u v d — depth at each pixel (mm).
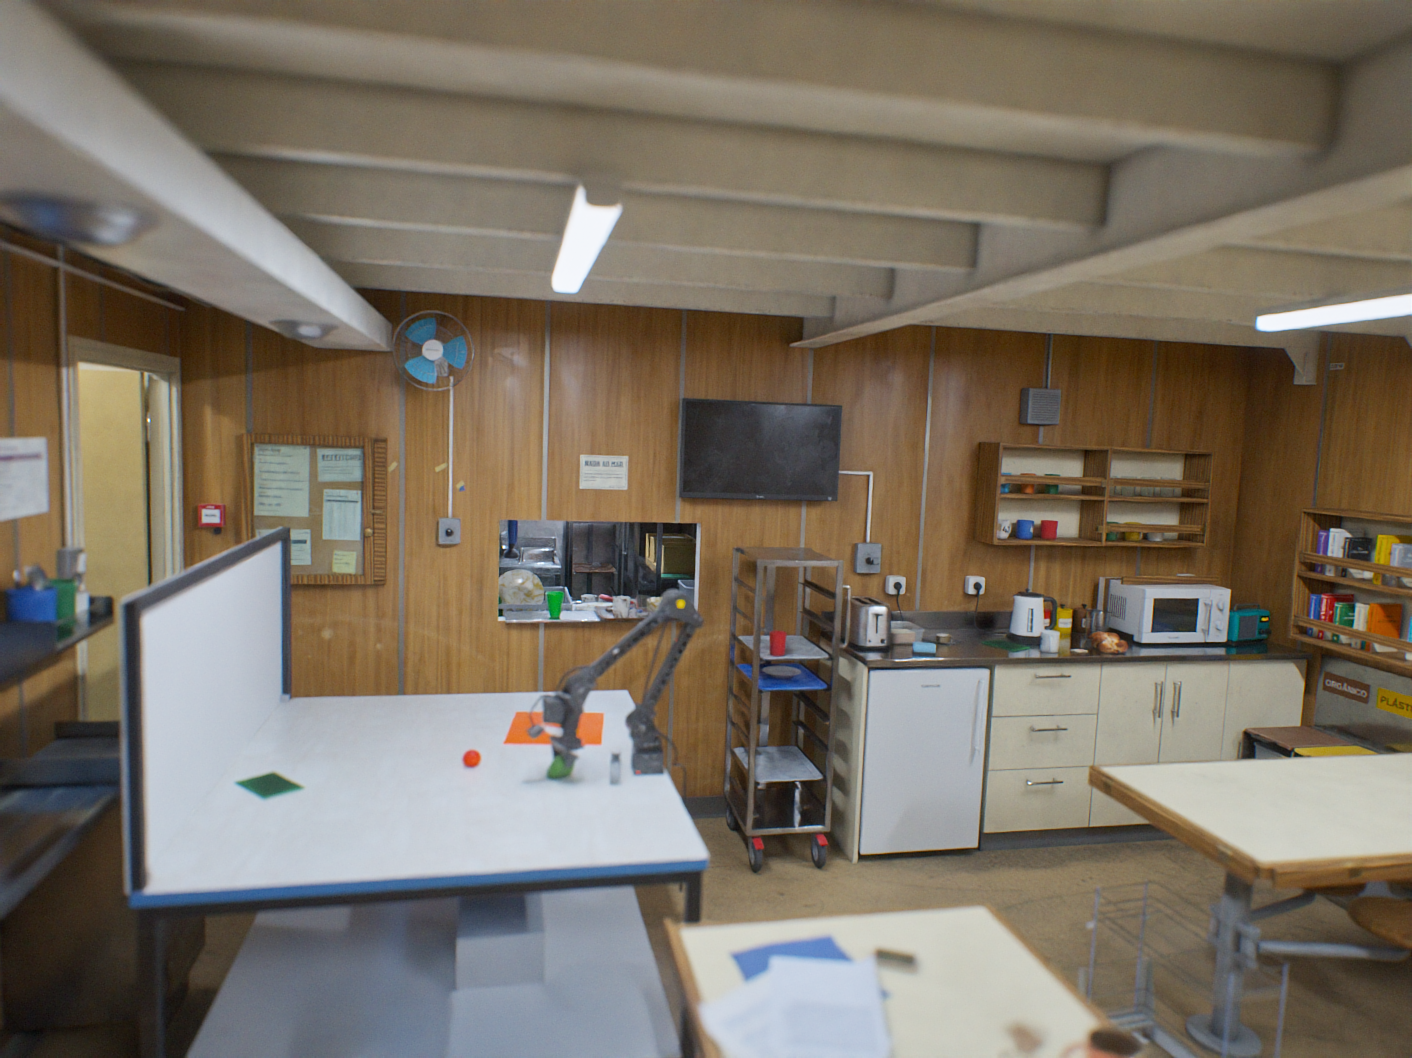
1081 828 4322
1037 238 2424
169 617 2302
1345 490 4291
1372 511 4155
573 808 2630
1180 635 4446
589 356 4151
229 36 1610
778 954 1939
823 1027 1702
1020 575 4704
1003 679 4102
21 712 2594
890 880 3910
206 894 2108
